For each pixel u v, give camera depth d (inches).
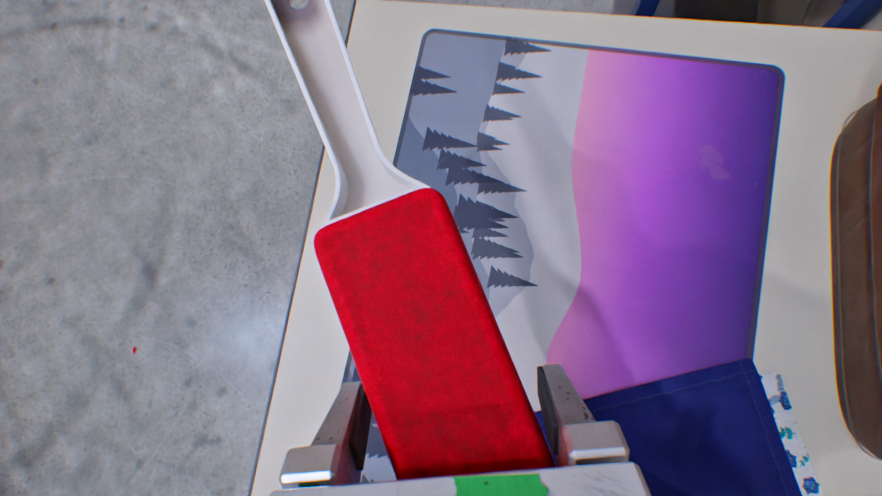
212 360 51.49
